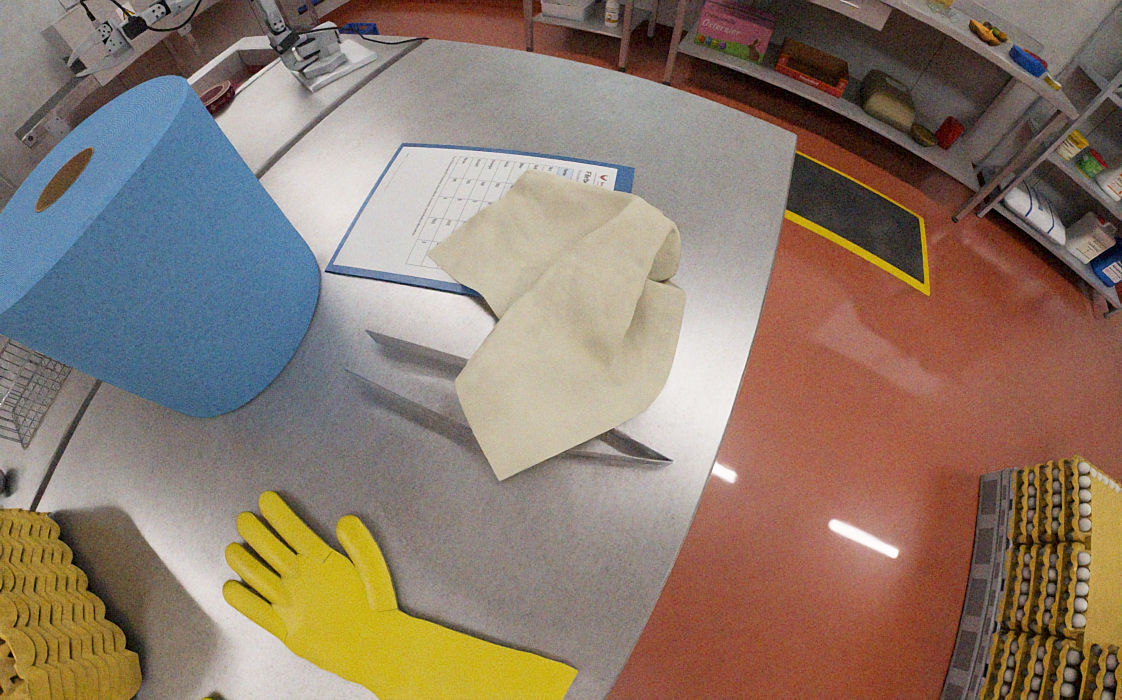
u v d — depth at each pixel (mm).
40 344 172
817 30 1673
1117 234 1184
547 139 489
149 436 346
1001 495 929
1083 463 644
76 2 875
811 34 1714
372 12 2675
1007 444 1099
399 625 273
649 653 963
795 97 1963
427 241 421
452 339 377
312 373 369
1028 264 1469
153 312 220
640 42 2198
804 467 1145
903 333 1317
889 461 1127
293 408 355
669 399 348
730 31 1617
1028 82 822
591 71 562
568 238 404
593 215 402
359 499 321
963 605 894
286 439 343
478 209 437
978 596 847
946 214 1595
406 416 349
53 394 367
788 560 1037
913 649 867
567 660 268
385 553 303
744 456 1171
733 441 1192
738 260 405
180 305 237
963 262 1463
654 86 542
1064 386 1169
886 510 1064
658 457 323
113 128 198
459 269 403
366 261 415
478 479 326
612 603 284
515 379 331
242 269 282
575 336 362
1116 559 510
